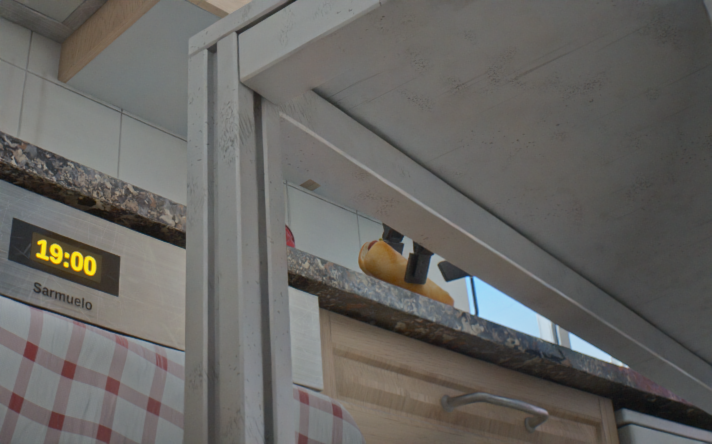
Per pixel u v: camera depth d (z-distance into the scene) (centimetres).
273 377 49.0
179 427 74.3
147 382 74.9
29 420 68.2
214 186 56.7
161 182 184.0
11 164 85.4
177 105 186.6
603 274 87.1
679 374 98.0
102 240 88.7
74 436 69.3
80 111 180.9
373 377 104.9
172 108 187.3
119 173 178.8
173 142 191.6
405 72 64.4
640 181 74.9
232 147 56.1
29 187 87.9
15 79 175.2
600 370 126.2
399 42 56.1
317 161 65.3
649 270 86.8
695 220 80.0
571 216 78.8
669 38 61.8
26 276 81.6
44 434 68.5
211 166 57.4
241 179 54.7
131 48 174.2
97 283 85.7
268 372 49.3
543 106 67.3
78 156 174.9
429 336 112.7
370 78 64.9
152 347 78.0
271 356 49.7
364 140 67.5
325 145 63.9
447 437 106.5
